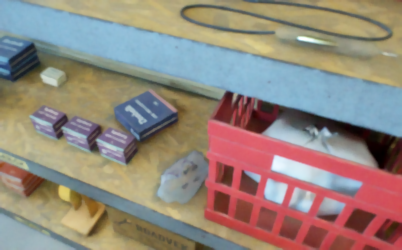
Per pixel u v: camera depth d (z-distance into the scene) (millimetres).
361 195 455
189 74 401
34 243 1206
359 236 514
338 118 356
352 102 337
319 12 420
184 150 811
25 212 1162
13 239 1217
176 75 411
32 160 788
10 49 987
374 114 336
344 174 442
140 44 402
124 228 1059
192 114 903
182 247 970
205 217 674
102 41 424
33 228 1175
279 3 434
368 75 324
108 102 938
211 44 363
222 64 372
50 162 784
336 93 337
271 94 371
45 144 824
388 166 777
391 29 389
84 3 437
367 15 414
